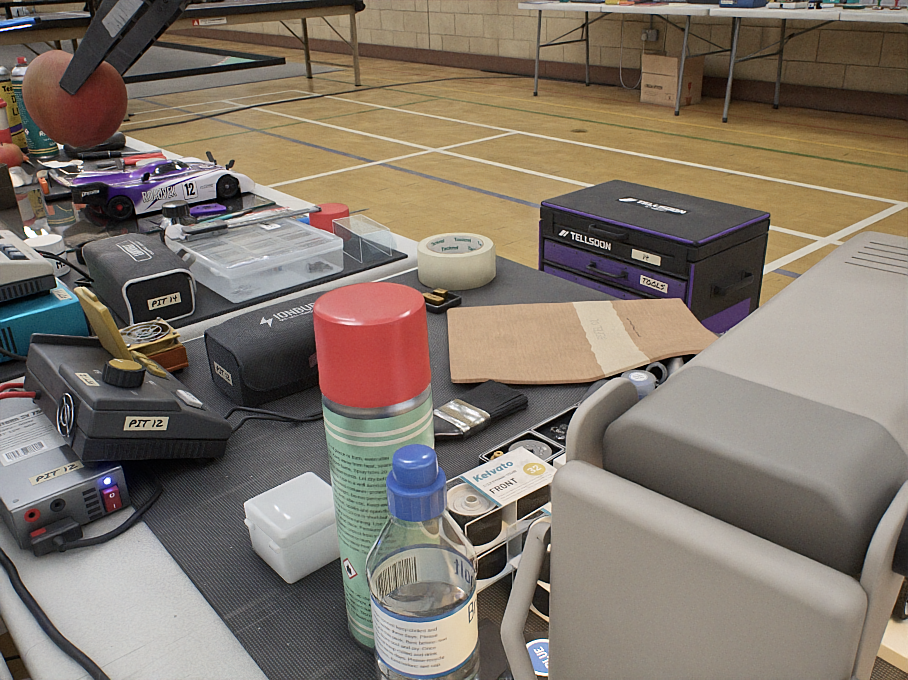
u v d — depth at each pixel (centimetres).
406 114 644.9
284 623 56.2
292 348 82.6
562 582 28.3
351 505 48.7
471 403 79.9
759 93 634.4
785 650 22.8
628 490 25.8
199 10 667.6
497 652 52.7
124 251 107.0
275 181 467.1
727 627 23.9
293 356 82.8
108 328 73.2
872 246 38.2
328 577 60.2
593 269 222.6
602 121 592.1
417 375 45.9
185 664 53.8
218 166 160.9
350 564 51.2
